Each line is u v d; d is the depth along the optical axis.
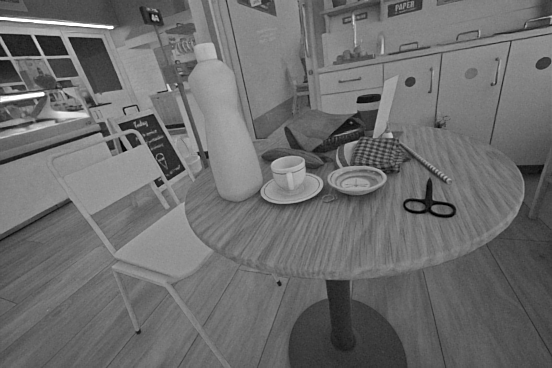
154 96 5.920
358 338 0.847
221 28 2.441
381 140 0.509
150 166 1.042
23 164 2.271
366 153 0.487
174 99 5.759
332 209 0.376
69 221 2.251
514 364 0.742
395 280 1.080
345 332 0.773
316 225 0.346
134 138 1.989
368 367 0.780
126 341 1.043
